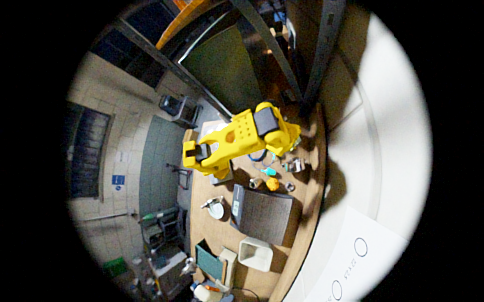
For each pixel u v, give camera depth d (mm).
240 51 177
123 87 714
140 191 1122
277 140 96
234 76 268
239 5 63
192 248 404
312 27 147
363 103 78
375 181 59
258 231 261
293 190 282
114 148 754
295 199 273
